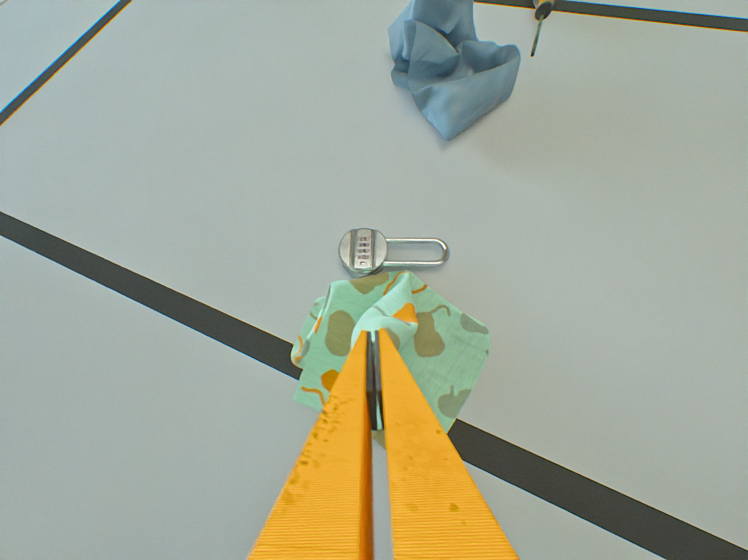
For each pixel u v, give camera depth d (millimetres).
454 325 231
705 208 254
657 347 219
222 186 325
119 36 462
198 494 218
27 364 272
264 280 276
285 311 263
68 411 252
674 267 239
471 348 227
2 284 309
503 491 198
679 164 272
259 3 452
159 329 270
